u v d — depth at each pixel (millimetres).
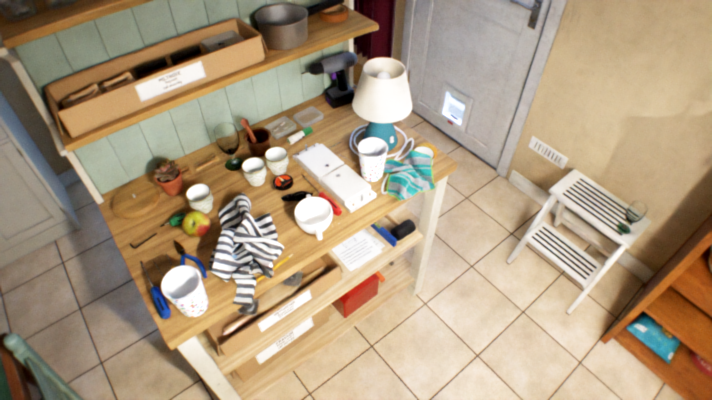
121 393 1673
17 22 770
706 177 1614
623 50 1657
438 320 1939
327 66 1435
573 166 2135
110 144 1190
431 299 2013
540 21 1898
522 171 2435
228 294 1052
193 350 1080
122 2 824
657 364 1693
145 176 1320
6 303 1917
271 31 1163
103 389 1679
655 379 1746
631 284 2074
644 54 1596
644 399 1689
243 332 1308
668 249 1902
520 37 2025
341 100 1555
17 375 1048
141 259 1113
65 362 1745
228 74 1121
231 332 1359
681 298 1617
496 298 2018
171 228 1185
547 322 1936
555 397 1705
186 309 964
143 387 1696
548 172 2285
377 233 1678
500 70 2235
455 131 2737
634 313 1642
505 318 1949
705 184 1630
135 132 1219
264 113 1502
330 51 1525
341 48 1550
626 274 2114
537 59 1989
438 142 2769
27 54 910
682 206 1755
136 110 1010
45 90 946
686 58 1475
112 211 1221
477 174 2580
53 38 929
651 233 1941
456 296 2023
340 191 1253
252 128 1386
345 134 1472
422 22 2497
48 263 2081
